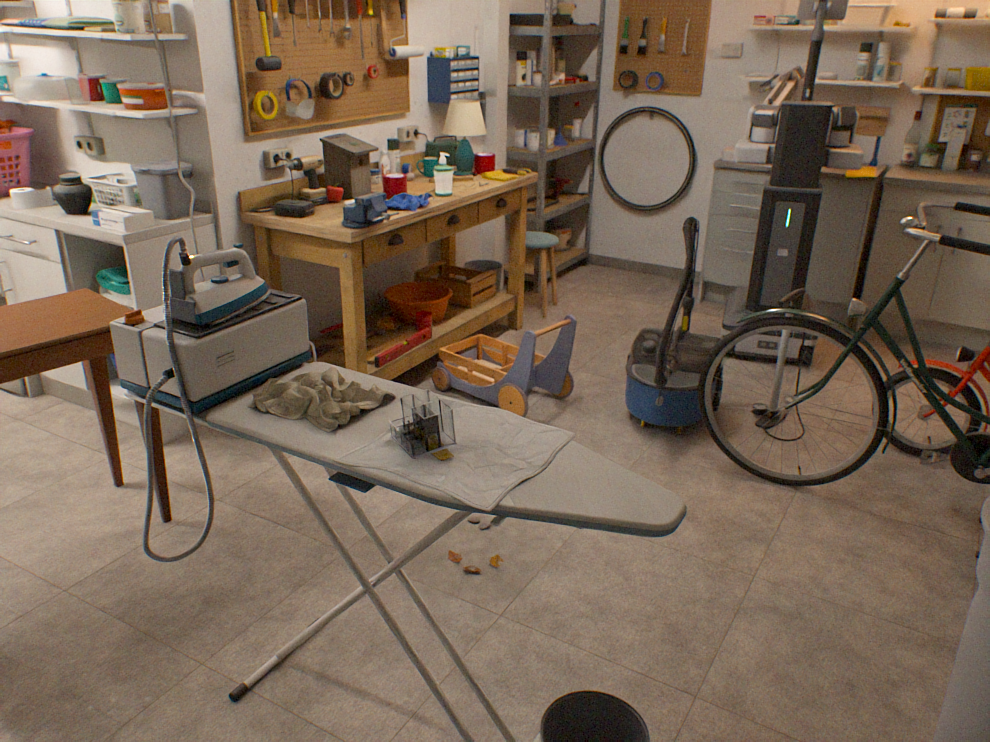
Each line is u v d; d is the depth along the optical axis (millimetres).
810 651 2454
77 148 3747
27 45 3747
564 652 2427
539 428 1818
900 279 2826
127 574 2731
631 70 5479
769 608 2624
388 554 2055
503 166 5229
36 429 3638
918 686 2339
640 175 5711
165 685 2293
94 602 2604
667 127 5506
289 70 3621
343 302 3496
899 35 4680
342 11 3822
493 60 4919
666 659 2409
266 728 2162
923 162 4737
